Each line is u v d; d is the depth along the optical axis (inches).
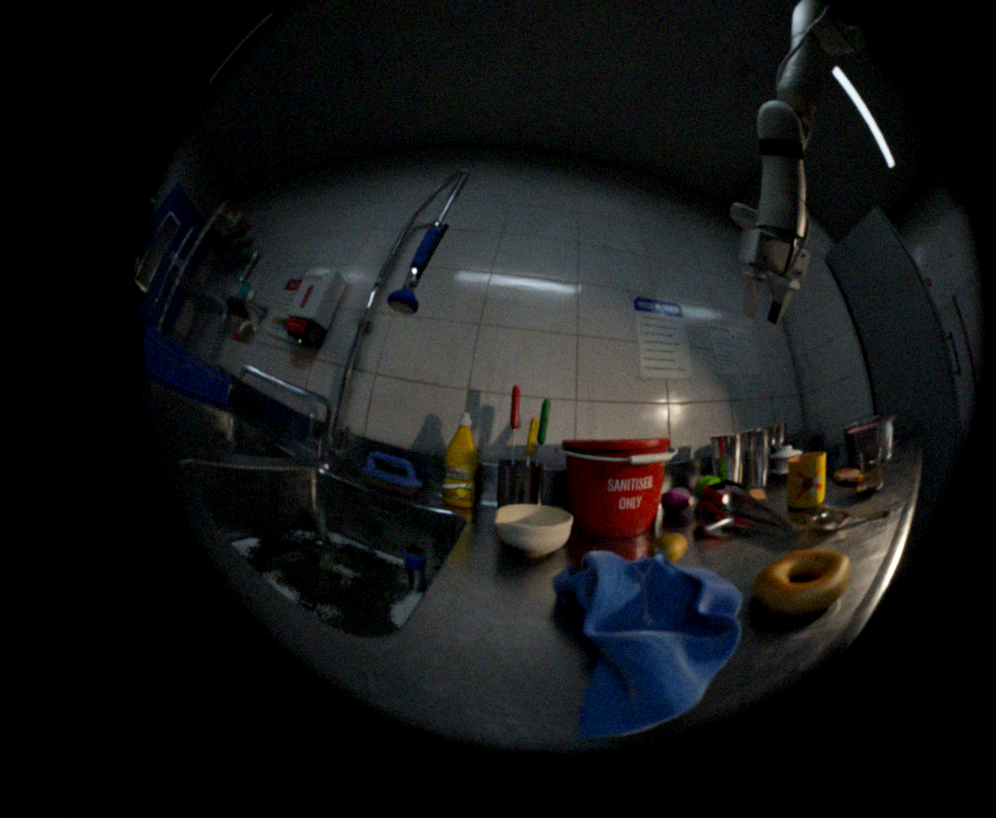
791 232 8.16
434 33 17.71
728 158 41.41
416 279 16.01
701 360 30.73
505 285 30.51
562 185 42.33
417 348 25.17
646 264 36.44
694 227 44.73
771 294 41.66
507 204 37.43
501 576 7.20
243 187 26.61
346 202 33.53
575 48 24.59
